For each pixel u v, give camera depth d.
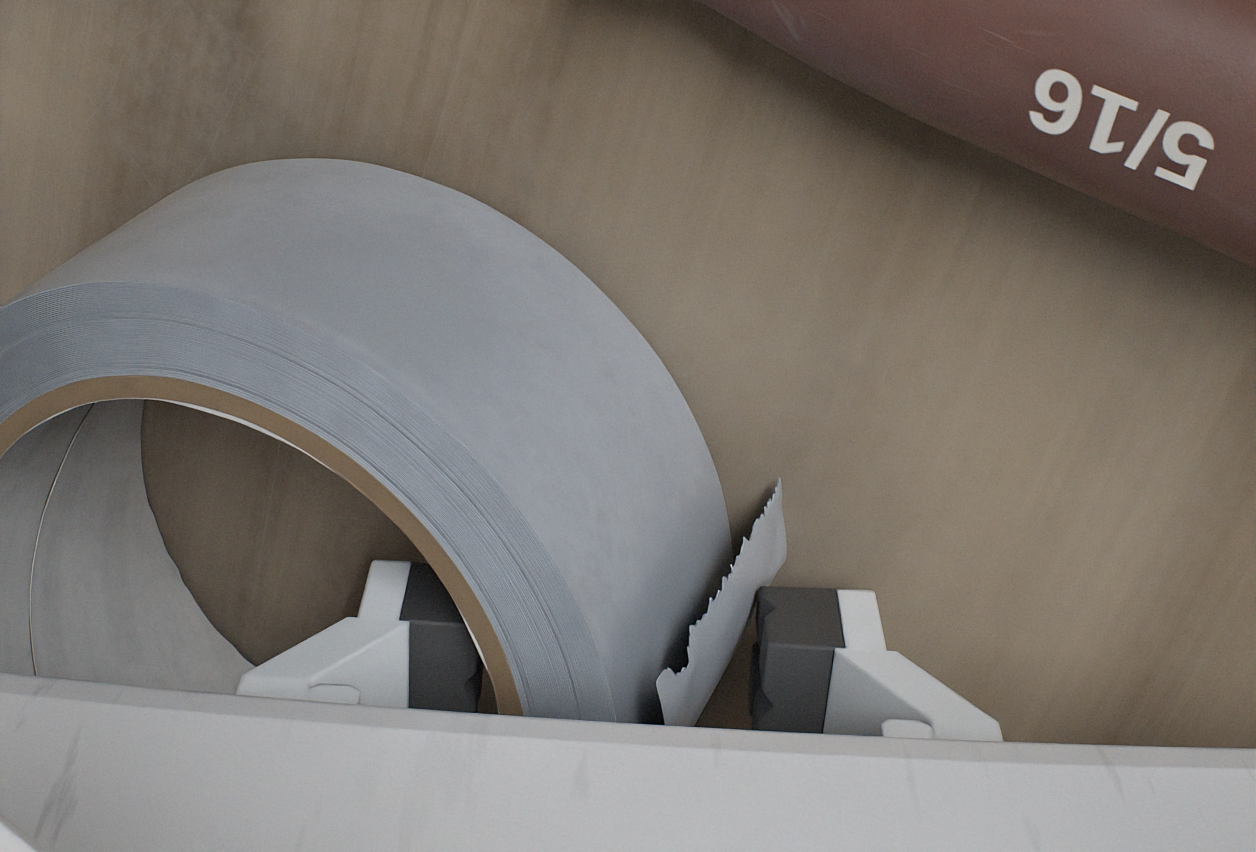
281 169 0.255
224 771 0.185
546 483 0.221
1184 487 0.235
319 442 0.221
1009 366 0.236
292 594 0.296
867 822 0.184
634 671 0.229
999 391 0.238
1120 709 0.252
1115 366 0.231
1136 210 0.198
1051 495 0.242
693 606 0.247
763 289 0.244
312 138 0.258
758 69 0.231
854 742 0.198
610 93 0.240
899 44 0.197
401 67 0.249
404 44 0.247
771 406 0.251
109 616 0.286
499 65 0.244
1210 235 0.194
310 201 0.243
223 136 0.264
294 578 0.294
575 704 0.225
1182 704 0.248
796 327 0.245
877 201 0.233
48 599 0.274
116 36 0.263
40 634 0.272
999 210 0.228
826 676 0.233
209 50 0.258
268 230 0.234
